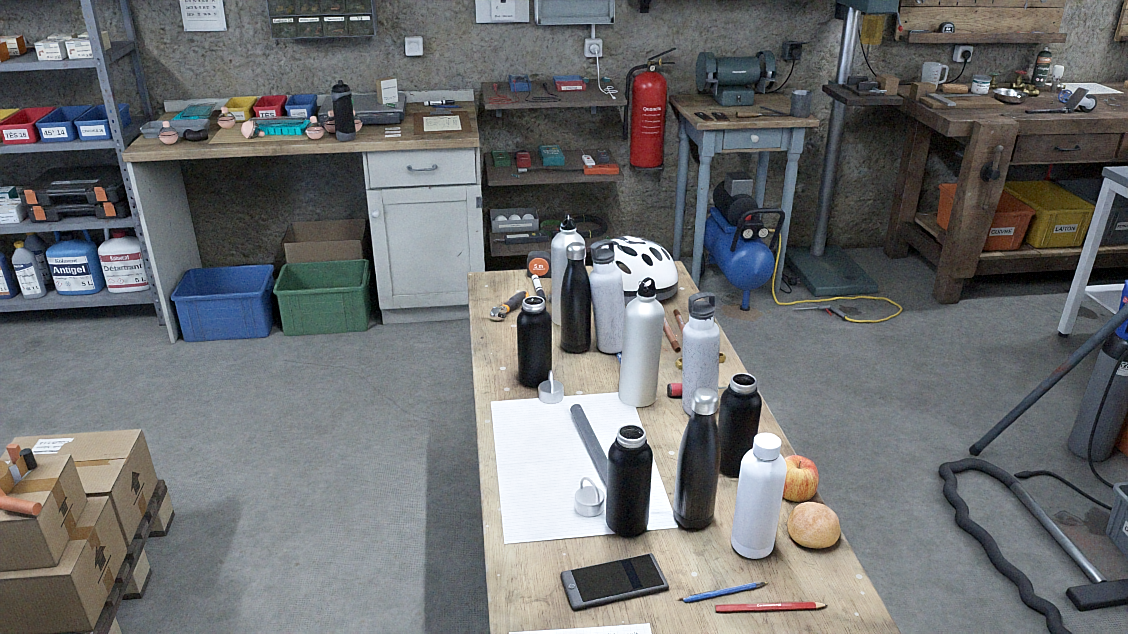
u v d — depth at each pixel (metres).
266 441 2.930
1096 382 2.755
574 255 1.821
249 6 3.468
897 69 3.991
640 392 1.724
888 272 4.183
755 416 1.484
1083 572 2.392
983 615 2.257
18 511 1.840
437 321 3.706
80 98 3.536
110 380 3.262
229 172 3.793
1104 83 4.131
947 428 3.022
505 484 1.522
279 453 2.871
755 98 3.843
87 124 3.230
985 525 2.572
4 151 3.216
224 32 3.503
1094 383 2.765
